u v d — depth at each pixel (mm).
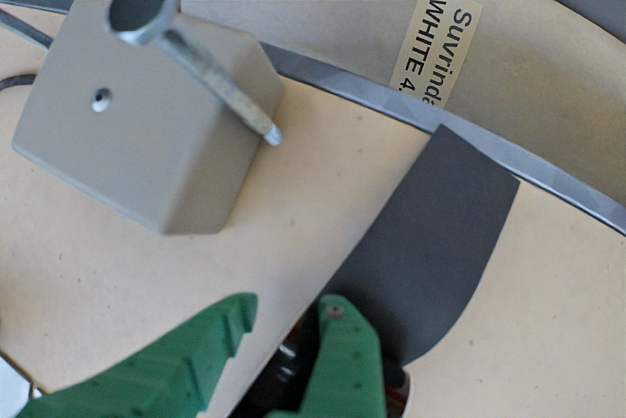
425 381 148
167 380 75
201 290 163
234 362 160
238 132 133
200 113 112
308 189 158
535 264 143
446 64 543
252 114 118
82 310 172
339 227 156
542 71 496
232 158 138
